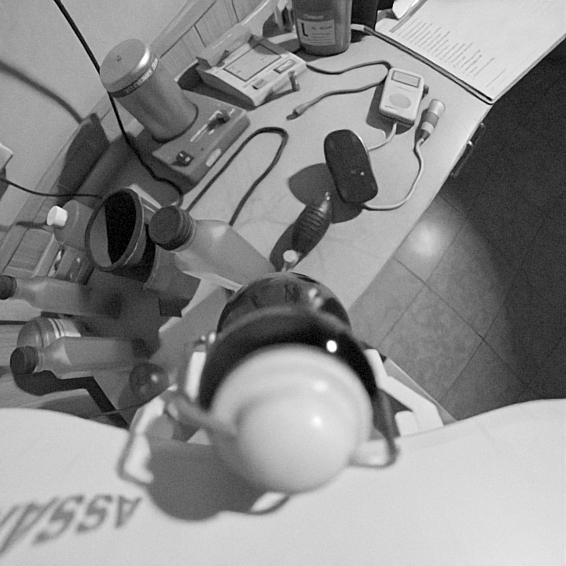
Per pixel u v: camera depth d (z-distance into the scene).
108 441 0.053
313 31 0.381
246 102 0.447
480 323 1.084
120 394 0.427
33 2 0.271
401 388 0.083
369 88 0.414
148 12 0.334
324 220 0.364
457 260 1.144
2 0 0.261
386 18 0.428
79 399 0.458
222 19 0.409
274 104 0.443
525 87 1.157
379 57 0.421
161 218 0.184
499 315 1.064
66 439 0.051
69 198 0.442
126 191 0.315
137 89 0.291
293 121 0.430
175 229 0.180
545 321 0.997
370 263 0.378
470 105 0.373
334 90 0.419
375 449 0.056
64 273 0.451
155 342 0.424
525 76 1.166
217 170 0.443
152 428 0.068
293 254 0.361
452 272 1.143
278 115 0.437
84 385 0.511
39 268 0.445
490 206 1.131
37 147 0.337
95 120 0.376
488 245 1.116
